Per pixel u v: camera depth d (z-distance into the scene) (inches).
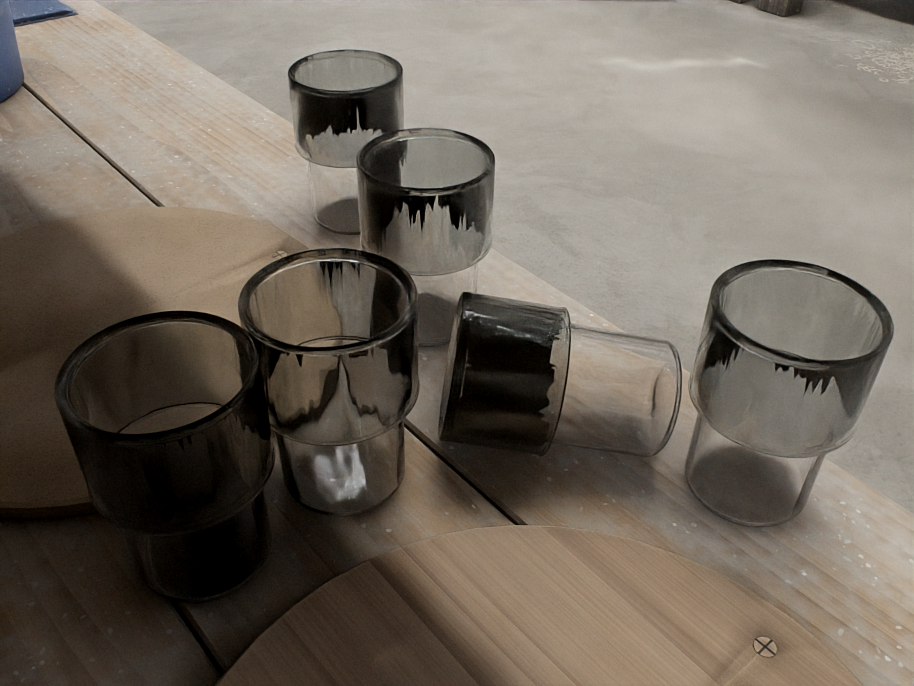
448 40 59.38
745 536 17.11
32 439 18.24
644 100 51.81
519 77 54.31
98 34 39.11
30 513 16.97
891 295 36.19
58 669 14.61
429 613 15.08
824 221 40.92
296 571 16.30
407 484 18.06
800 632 14.87
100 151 29.95
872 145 47.52
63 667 14.64
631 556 16.11
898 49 59.86
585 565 15.93
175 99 33.42
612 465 18.57
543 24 62.33
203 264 23.56
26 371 19.96
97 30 39.53
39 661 14.72
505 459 18.67
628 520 17.39
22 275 23.03
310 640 14.63
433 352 21.49
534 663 14.36
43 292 22.43
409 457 18.67
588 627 14.91
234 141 30.58
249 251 24.10
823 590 16.12
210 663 14.82
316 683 14.01
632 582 15.65
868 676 14.73
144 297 22.32
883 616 15.68
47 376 19.83
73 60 36.56
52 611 15.50
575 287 36.26
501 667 14.29
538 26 61.97
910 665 14.90
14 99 33.30
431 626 14.88
